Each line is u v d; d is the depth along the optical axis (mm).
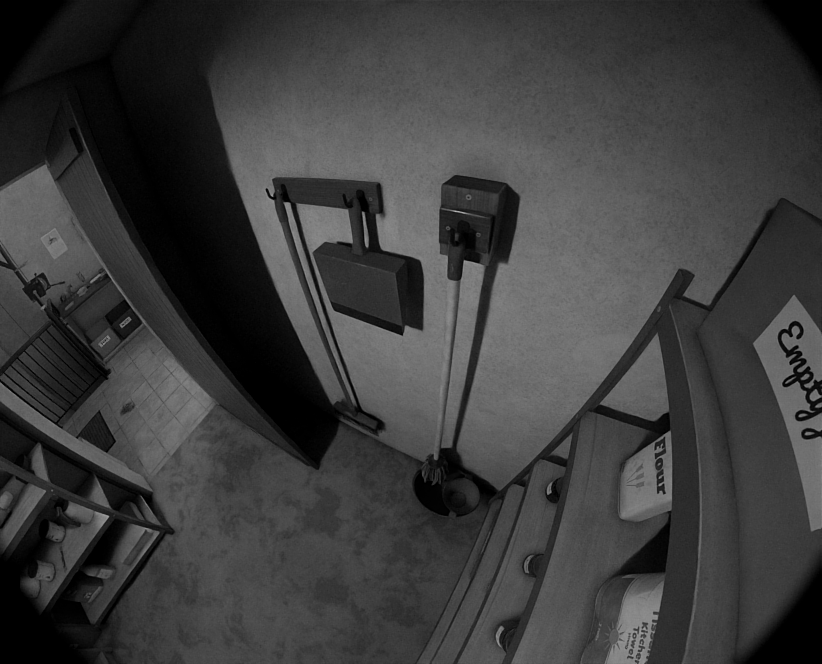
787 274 147
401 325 720
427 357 905
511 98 351
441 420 872
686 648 78
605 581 351
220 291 1474
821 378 95
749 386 180
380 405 1372
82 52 412
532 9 245
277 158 634
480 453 1234
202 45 455
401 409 1284
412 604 1108
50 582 461
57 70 399
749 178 230
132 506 1192
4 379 1105
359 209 578
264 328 1467
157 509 1344
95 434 1662
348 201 568
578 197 405
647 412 611
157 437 1750
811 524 62
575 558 396
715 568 114
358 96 447
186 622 861
